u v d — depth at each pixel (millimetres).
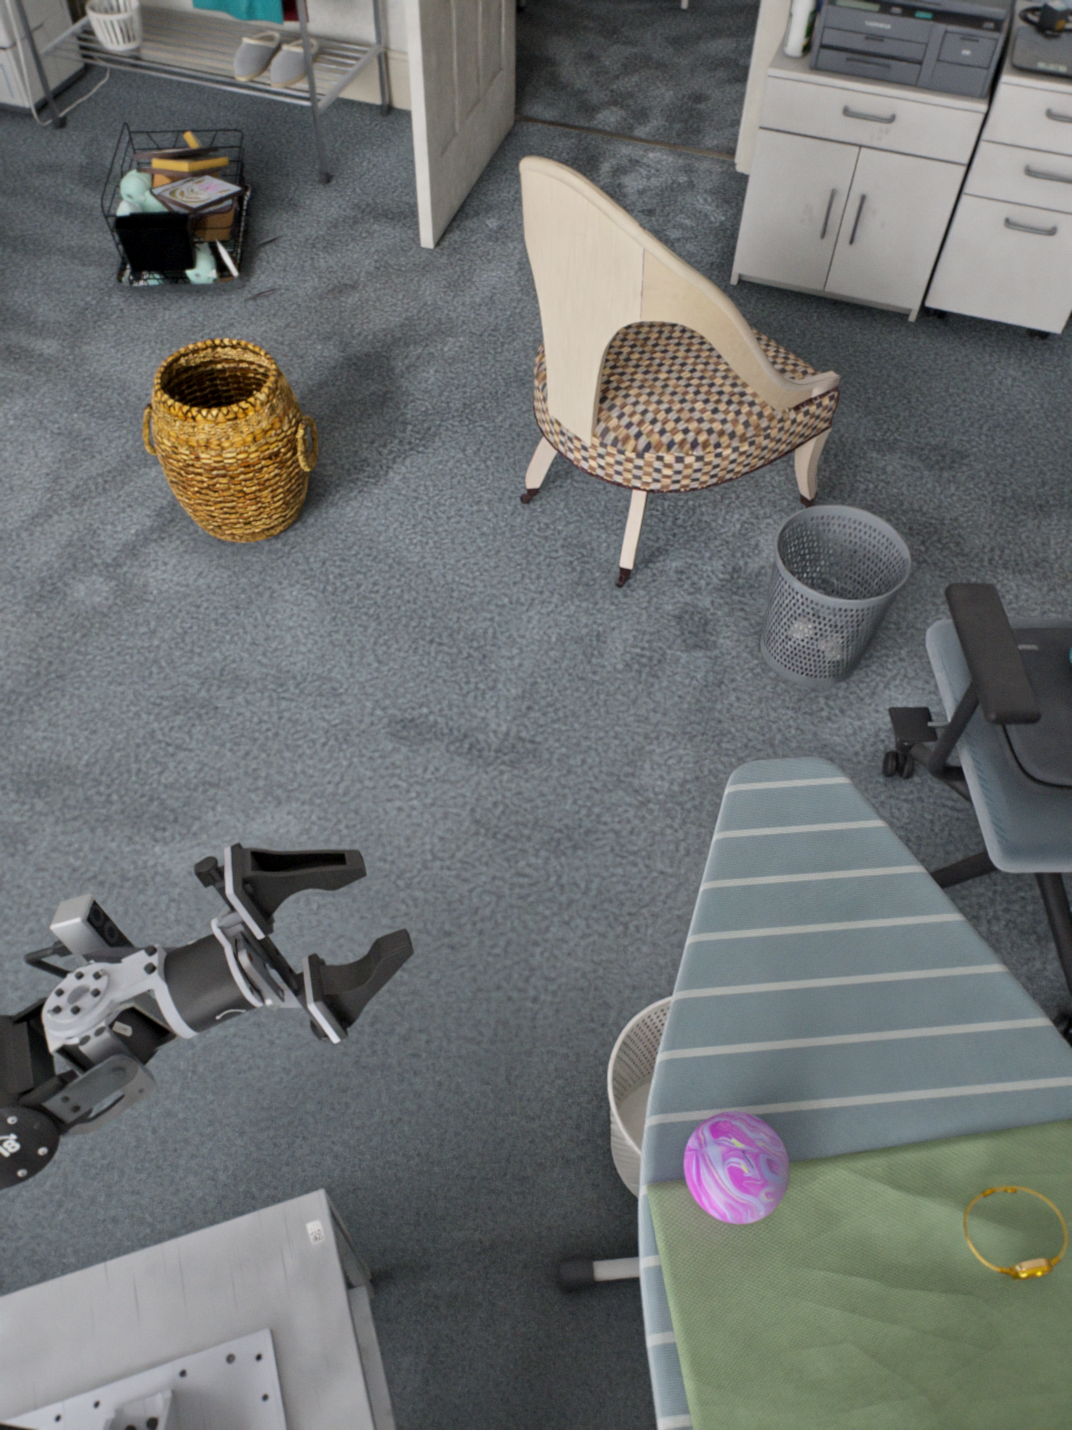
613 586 2326
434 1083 1700
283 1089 1689
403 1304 1520
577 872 1922
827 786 966
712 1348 708
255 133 3418
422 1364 1478
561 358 1997
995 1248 748
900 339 2868
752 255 2898
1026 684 1380
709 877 912
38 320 2824
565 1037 1748
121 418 2606
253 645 2206
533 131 3469
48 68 3437
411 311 2887
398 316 2873
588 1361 1485
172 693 2130
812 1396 694
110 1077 678
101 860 1913
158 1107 1668
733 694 2163
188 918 1853
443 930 1851
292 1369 1064
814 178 2695
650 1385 1470
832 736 2109
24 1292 1097
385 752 2062
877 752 2090
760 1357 706
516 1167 1630
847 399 2716
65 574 2307
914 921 891
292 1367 1065
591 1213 1595
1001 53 2640
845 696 2167
